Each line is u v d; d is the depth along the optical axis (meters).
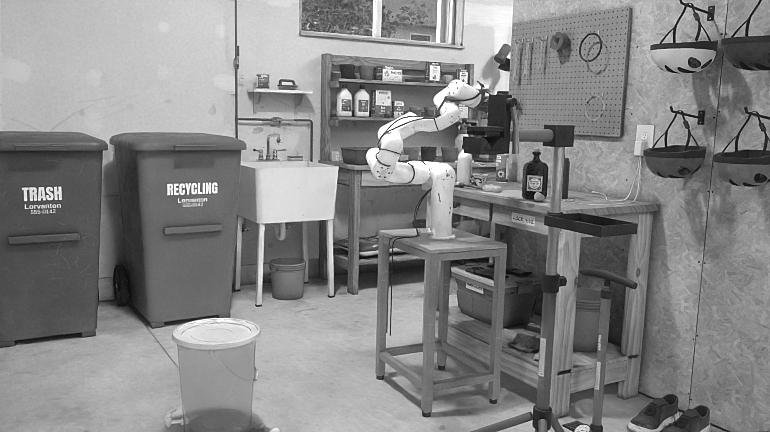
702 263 2.778
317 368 3.295
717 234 2.714
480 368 3.004
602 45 3.127
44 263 3.473
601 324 2.574
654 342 2.997
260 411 2.811
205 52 4.472
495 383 2.926
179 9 4.353
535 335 3.074
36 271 3.463
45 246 3.460
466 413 2.843
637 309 2.979
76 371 3.181
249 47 4.613
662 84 2.893
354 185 4.519
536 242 3.600
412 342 3.703
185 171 3.736
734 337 2.675
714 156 2.433
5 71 3.924
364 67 4.853
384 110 5.000
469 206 3.207
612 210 2.783
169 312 3.845
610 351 3.041
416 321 4.077
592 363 2.887
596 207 2.748
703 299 2.782
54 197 3.435
